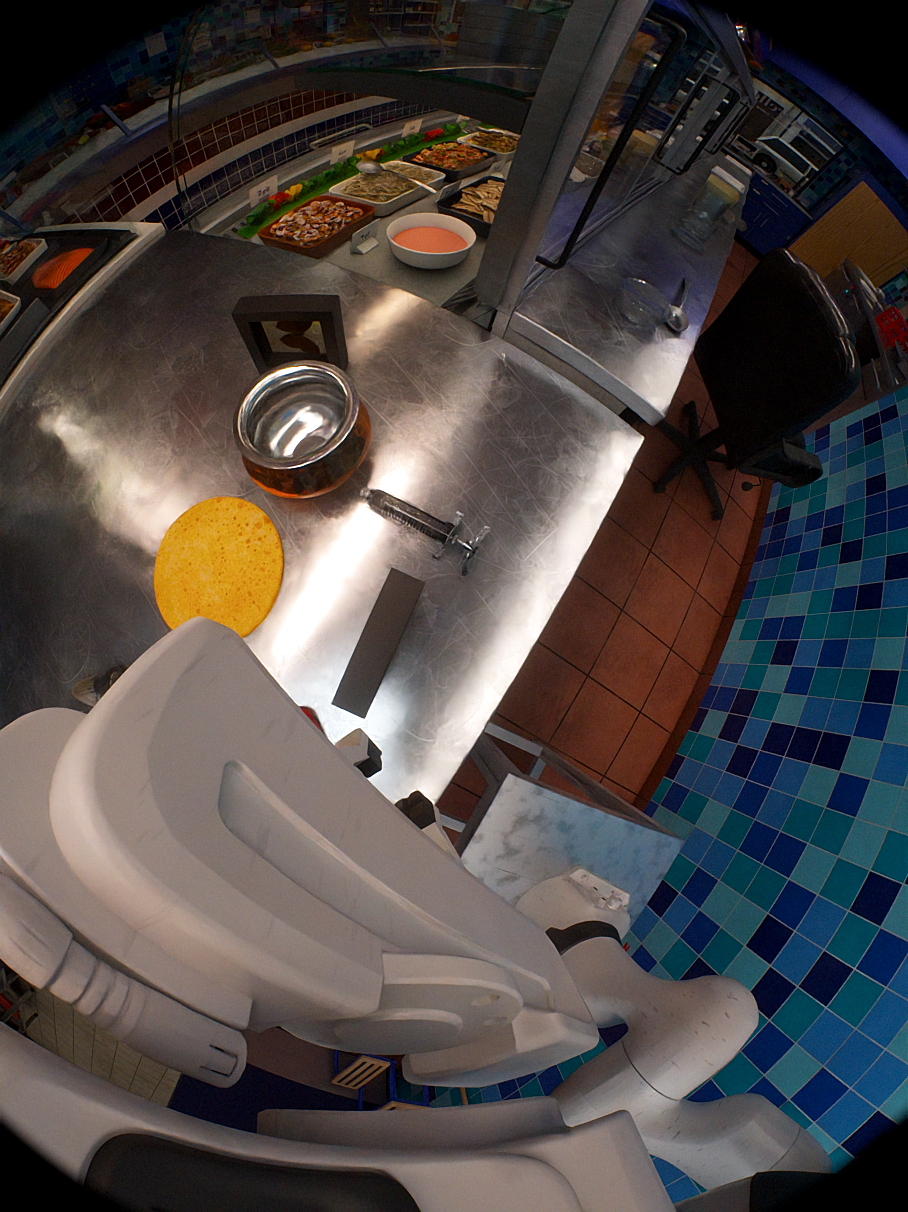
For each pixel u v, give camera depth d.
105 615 0.369
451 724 0.424
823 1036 0.222
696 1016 0.190
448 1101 0.819
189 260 0.392
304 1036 0.058
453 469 0.437
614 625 1.423
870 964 0.259
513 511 0.444
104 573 0.371
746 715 1.109
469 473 0.439
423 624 0.425
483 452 0.443
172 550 0.384
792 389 0.649
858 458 0.938
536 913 0.468
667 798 1.246
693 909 0.829
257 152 0.937
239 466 0.402
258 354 0.366
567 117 0.127
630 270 0.452
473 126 0.566
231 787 0.061
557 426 0.459
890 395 0.750
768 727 0.988
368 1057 0.956
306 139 1.055
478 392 0.446
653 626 1.448
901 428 0.696
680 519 1.494
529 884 0.514
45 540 0.353
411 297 0.441
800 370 0.593
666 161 0.437
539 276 0.411
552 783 1.364
